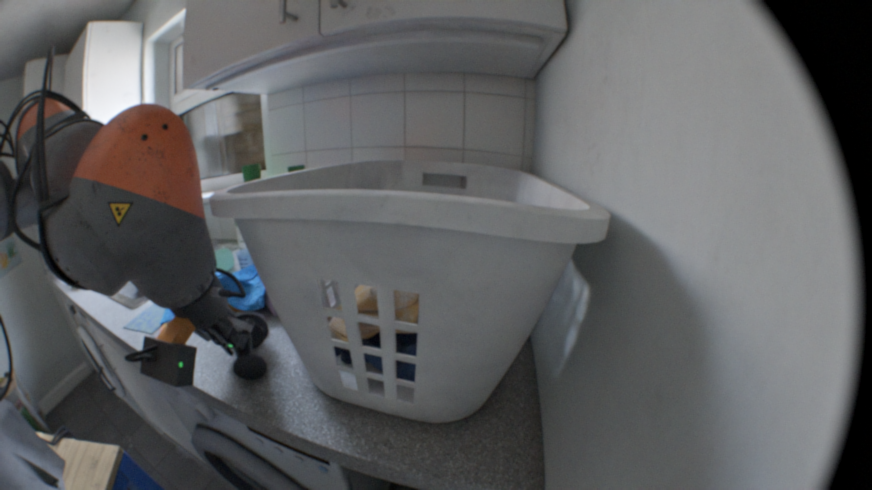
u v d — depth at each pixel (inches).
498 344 8.89
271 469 20.25
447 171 24.57
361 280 8.72
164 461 40.61
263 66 16.10
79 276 5.51
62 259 4.95
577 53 8.28
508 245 6.46
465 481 10.00
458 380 10.22
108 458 10.53
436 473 10.48
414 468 10.77
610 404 6.45
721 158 2.06
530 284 7.23
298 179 15.26
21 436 5.93
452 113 22.99
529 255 6.56
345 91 24.93
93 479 8.91
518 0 7.97
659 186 4.67
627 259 6.72
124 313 21.94
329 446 11.82
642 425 4.54
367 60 18.42
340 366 12.09
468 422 12.71
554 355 12.88
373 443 11.98
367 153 27.89
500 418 12.71
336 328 14.55
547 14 7.84
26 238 5.06
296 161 30.91
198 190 8.58
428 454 11.35
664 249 4.68
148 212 6.40
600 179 8.63
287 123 28.71
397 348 15.01
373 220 6.52
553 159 15.52
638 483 3.81
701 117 2.28
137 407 42.95
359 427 12.78
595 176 9.10
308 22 12.04
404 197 6.01
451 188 25.04
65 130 5.76
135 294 36.24
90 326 30.67
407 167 25.68
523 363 16.05
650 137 4.63
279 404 13.93
